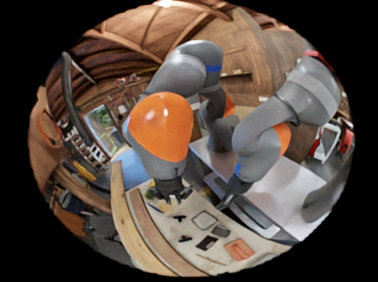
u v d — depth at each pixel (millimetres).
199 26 582
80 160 1529
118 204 394
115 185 563
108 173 1986
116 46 554
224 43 769
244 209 639
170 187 203
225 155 671
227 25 392
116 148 3389
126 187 1482
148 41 770
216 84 381
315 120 66
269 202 272
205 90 408
